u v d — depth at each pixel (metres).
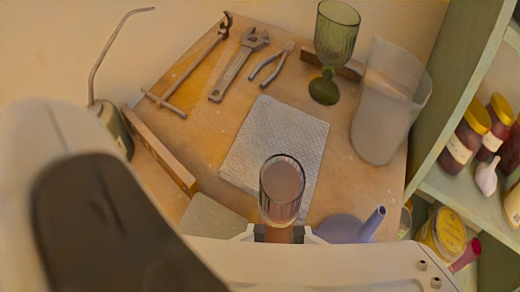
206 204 0.337
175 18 0.541
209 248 0.128
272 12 0.673
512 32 0.165
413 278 0.092
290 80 0.527
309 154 0.413
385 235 0.335
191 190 0.350
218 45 0.606
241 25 0.660
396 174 0.393
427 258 0.103
